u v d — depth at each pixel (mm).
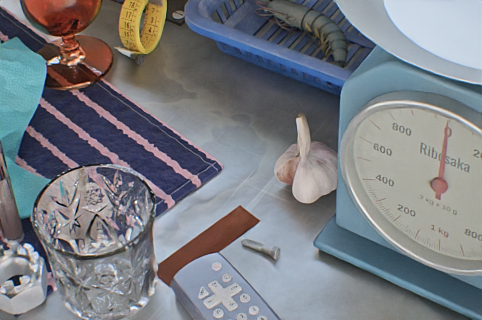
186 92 1010
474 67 667
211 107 994
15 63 899
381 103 738
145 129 970
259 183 923
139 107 992
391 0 720
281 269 855
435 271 832
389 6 715
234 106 994
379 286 839
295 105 992
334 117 979
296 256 864
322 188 884
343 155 792
